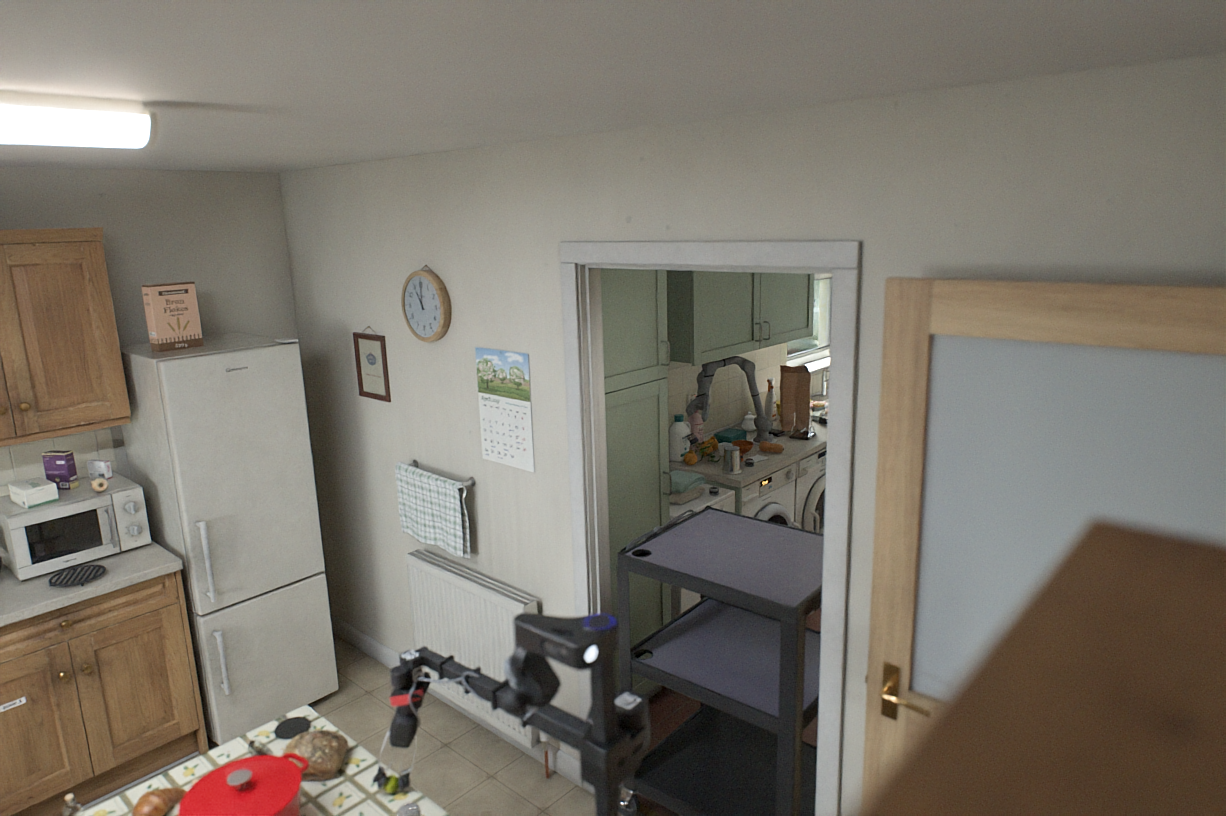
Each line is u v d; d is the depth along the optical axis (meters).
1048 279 1.717
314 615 3.611
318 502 4.230
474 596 3.235
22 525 2.943
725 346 4.205
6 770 2.828
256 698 3.456
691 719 3.205
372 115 1.948
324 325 3.845
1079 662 0.409
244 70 1.344
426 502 3.354
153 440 3.220
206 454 3.170
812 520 4.542
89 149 2.543
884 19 1.119
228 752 2.227
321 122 2.051
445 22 1.062
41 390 3.002
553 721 1.725
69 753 2.969
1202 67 1.482
